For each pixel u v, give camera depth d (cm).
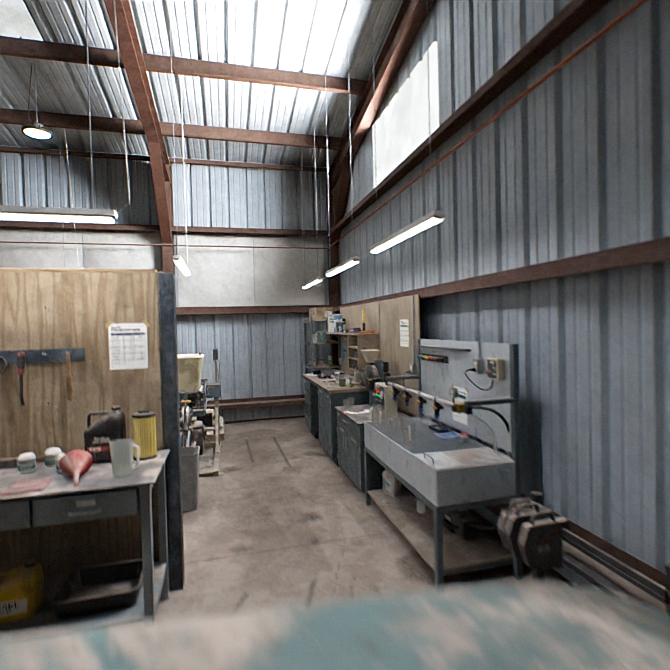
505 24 303.8
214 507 392.3
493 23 318.3
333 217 752.5
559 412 265.1
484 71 329.5
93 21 450.5
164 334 265.6
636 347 213.9
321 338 688.6
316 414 620.5
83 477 218.3
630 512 219.7
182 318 712.6
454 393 275.3
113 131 599.5
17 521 198.3
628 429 219.4
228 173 728.8
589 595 66.3
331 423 495.6
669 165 195.4
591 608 61.2
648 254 185.4
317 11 456.1
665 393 203.6
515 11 293.2
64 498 203.0
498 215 320.7
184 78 538.2
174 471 268.1
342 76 552.0
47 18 443.7
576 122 245.6
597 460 238.5
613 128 222.6
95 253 674.2
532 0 277.2
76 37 468.5
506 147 307.4
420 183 441.4
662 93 200.7
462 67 358.9
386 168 532.6
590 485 243.8
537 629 54.8
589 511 245.0
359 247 646.9
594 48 232.4
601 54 230.7
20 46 464.3
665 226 201.2
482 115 333.7
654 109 202.5
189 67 507.2
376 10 459.7
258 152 709.4
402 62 468.8
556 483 269.2
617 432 225.7
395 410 410.9
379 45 506.5
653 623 60.1
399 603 60.4
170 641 51.4
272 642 51.4
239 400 736.8
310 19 468.9
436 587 258.5
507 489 267.8
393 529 341.7
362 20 470.9
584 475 247.6
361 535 333.3
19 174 652.7
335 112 623.0
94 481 212.0
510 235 305.3
